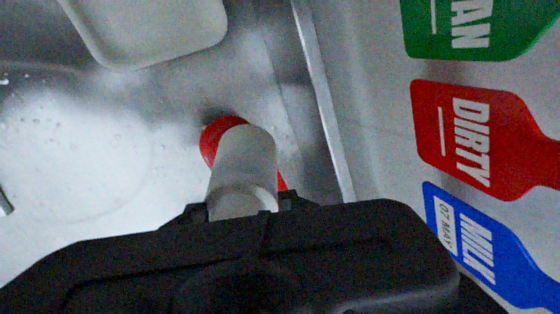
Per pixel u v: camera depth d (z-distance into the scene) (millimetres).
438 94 193
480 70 214
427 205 261
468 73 222
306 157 420
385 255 133
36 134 309
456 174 208
